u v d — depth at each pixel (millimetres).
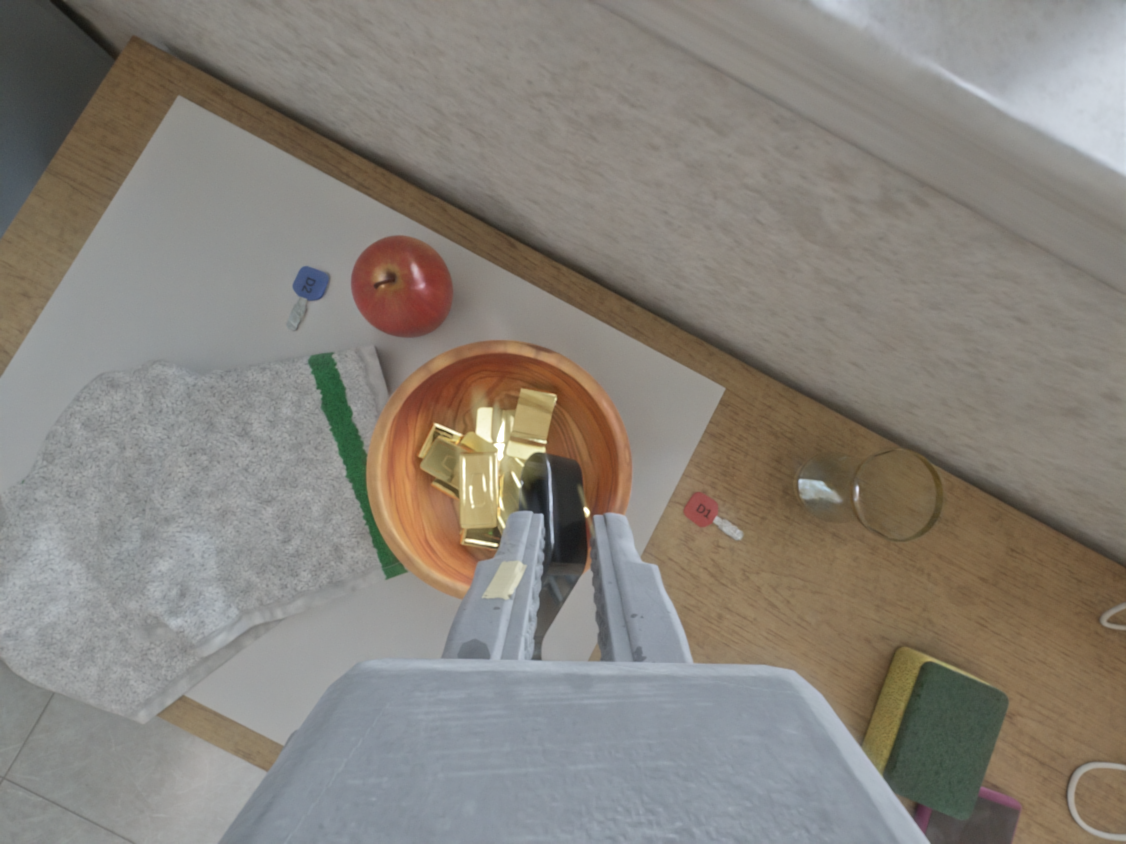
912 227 175
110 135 333
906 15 117
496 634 79
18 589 280
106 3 339
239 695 317
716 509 338
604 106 194
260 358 329
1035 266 164
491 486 289
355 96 287
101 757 1050
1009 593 348
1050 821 341
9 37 349
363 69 256
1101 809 343
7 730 1043
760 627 338
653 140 198
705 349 346
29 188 402
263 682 318
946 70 117
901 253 189
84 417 288
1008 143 122
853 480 266
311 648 320
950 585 346
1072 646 348
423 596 326
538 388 316
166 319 327
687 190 217
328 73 277
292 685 319
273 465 294
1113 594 352
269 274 332
